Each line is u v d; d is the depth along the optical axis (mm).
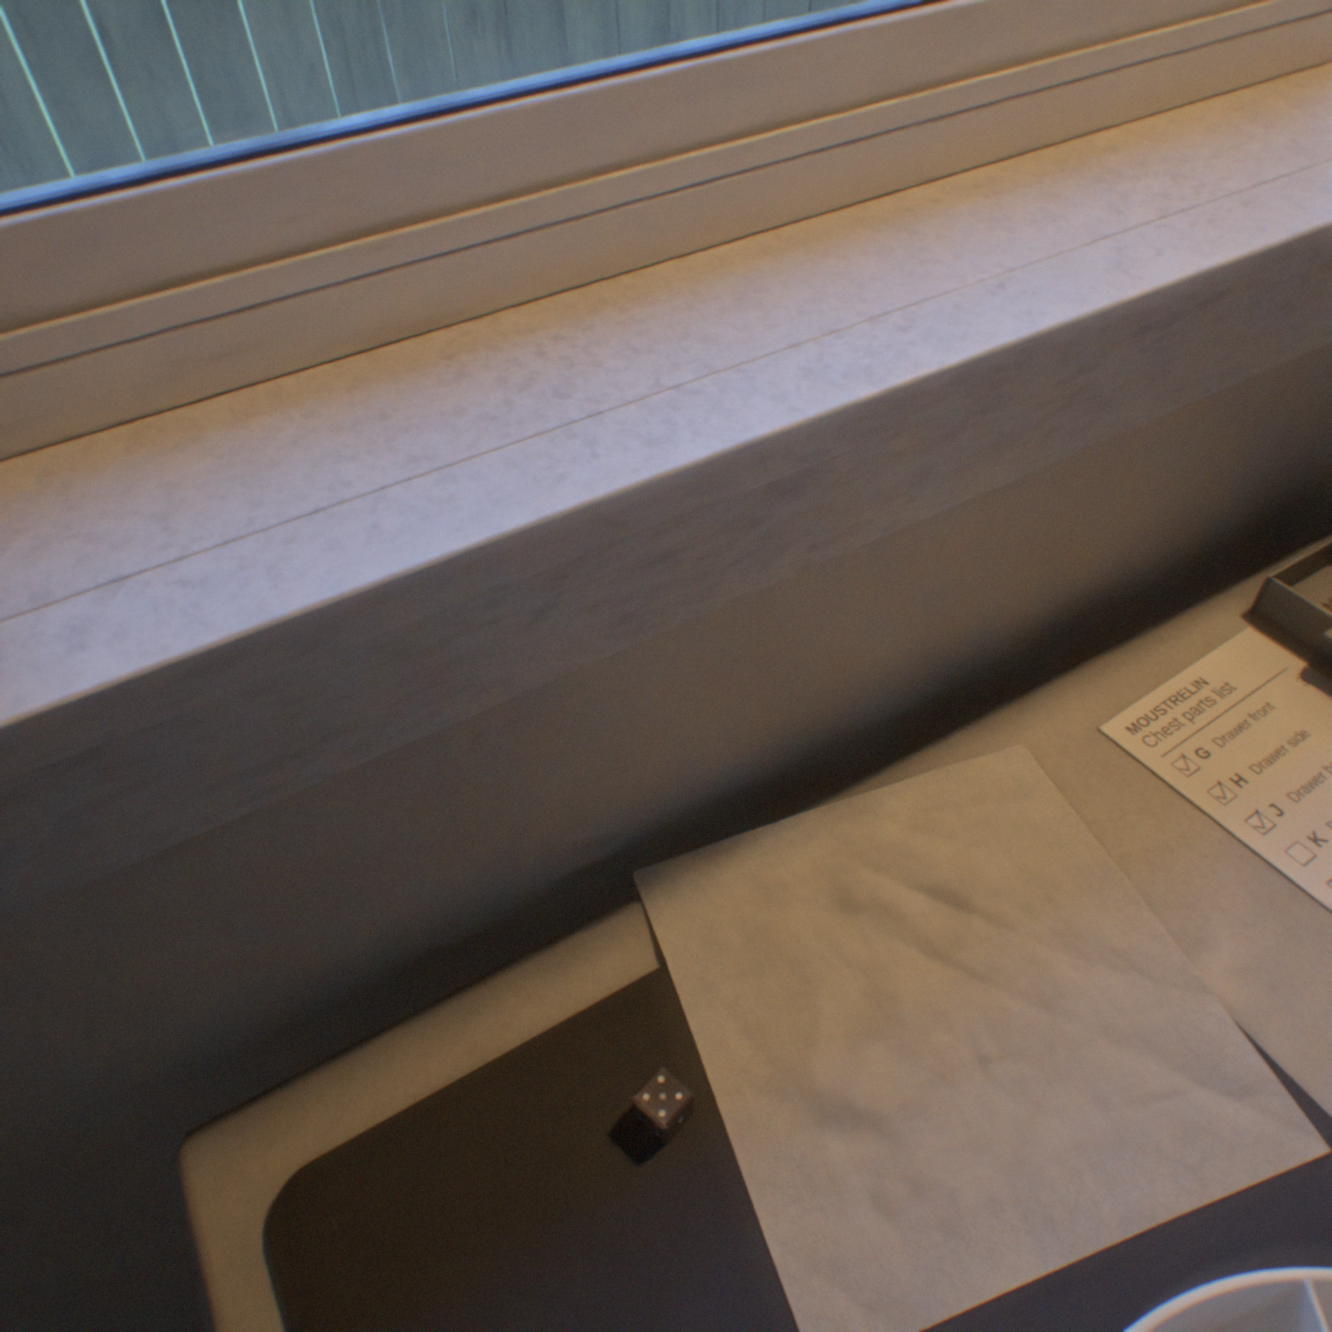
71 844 356
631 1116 455
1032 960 496
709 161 436
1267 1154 435
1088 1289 404
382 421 377
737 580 451
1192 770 576
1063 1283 406
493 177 400
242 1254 426
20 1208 494
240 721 360
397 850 472
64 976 415
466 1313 405
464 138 385
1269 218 466
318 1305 409
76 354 359
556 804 513
